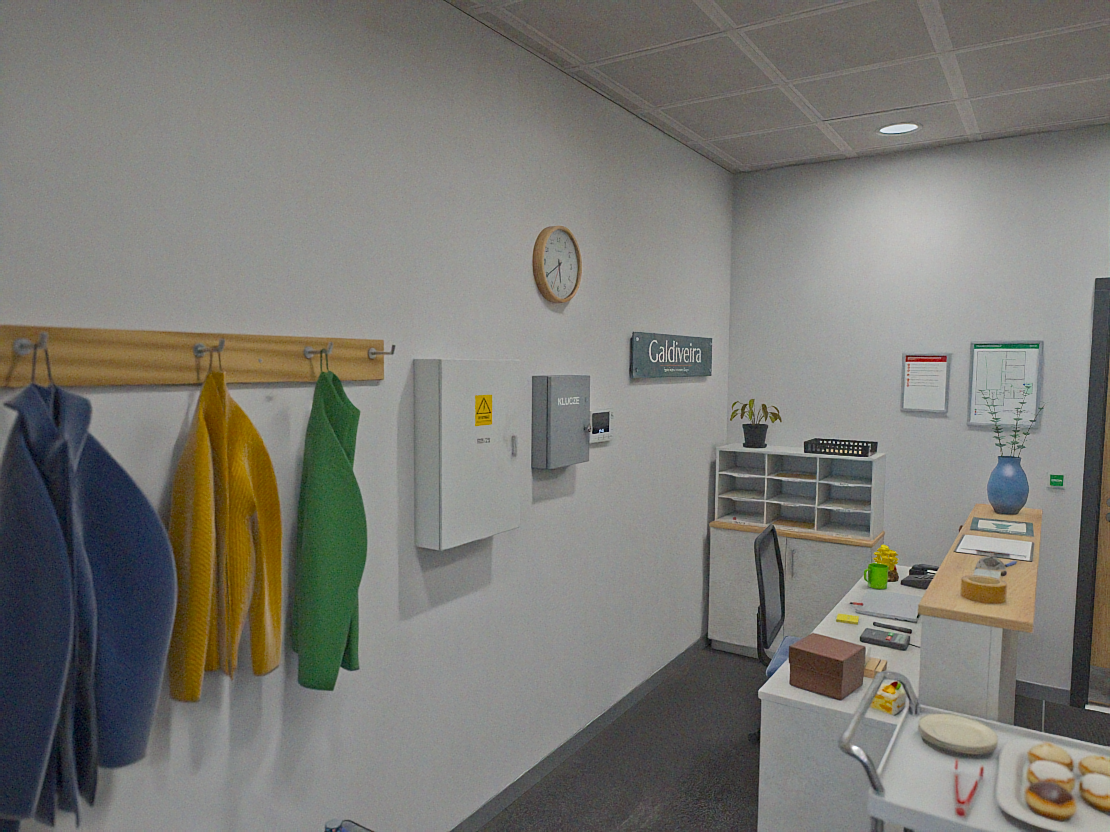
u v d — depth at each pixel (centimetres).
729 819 289.3
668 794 305.7
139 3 166.1
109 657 155.6
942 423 413.3
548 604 315.8
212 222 182.8
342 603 200.1
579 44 279.6
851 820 216.5
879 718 211.6
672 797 303.7
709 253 442.5
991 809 149.5
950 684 200.5
